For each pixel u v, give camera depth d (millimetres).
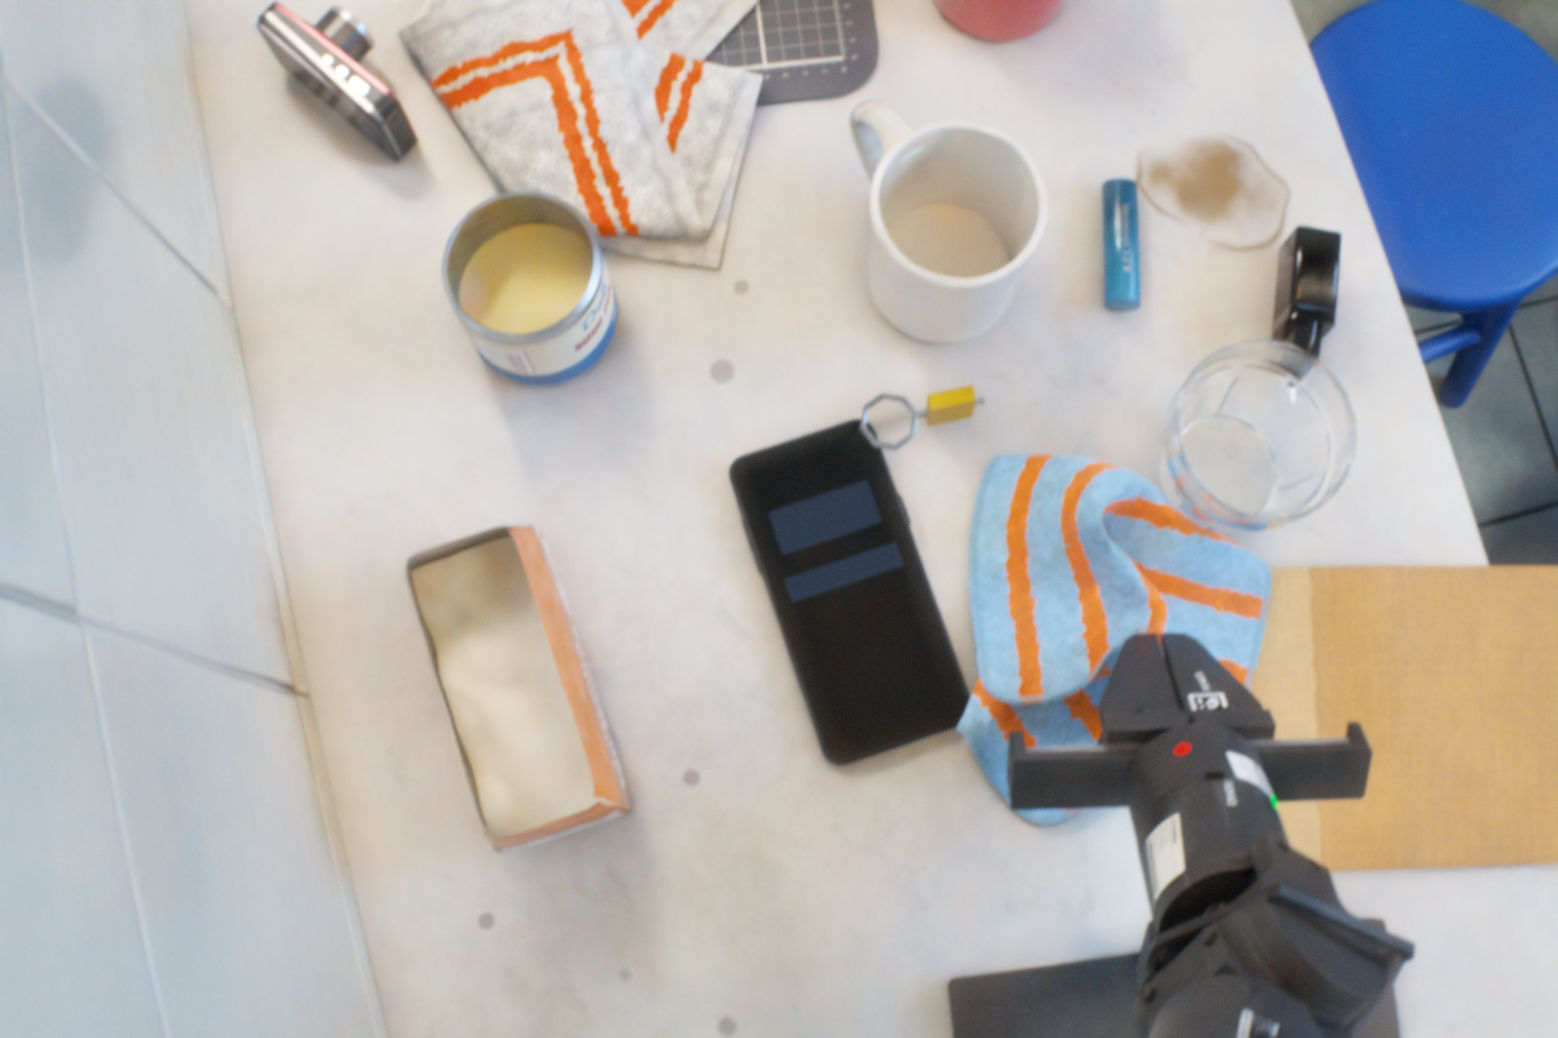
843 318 833
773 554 802
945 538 813
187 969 542
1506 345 1600
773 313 834
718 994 774
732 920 780
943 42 861
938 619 796
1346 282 837
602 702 799
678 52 851
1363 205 845
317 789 774
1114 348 830
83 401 584
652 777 792
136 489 620
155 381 677
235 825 636
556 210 779
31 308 554
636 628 805
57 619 510
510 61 815
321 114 855
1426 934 777
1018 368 829
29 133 586
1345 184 847
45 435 537
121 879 507
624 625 806
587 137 818
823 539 803
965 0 826
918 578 800
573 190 818
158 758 570
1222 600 792
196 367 744
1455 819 783
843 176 847
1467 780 786
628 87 822
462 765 714
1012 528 808
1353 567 804
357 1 867
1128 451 821
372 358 830
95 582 553
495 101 819
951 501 816
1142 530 787
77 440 568
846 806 790
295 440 823
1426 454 820
